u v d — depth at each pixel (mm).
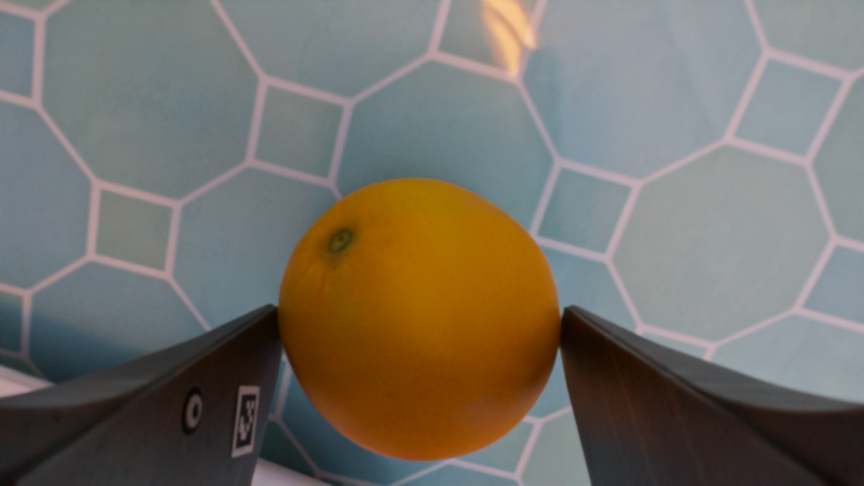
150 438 80
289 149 169
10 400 70
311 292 122
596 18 154
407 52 159
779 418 63
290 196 173
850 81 158
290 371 194
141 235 179
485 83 161
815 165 166
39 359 195
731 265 177
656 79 159
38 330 191
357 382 118
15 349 194
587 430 126
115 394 74
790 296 180
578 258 177
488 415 123
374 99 163
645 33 155
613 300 182
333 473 208
